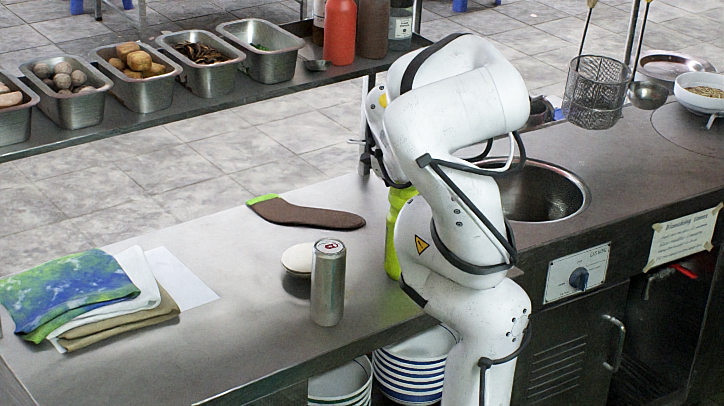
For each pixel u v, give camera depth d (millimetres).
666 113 2763
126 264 1986
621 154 2545
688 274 2583
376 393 2235
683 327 2695
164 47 1898
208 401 1711
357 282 2019
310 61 1985
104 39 5073
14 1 5468
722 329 2694
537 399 2393
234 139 4220
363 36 2055
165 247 2094
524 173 2508
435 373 2118
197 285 1985
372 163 1850
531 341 2291
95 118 1757
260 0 5658
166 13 5419
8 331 1838
